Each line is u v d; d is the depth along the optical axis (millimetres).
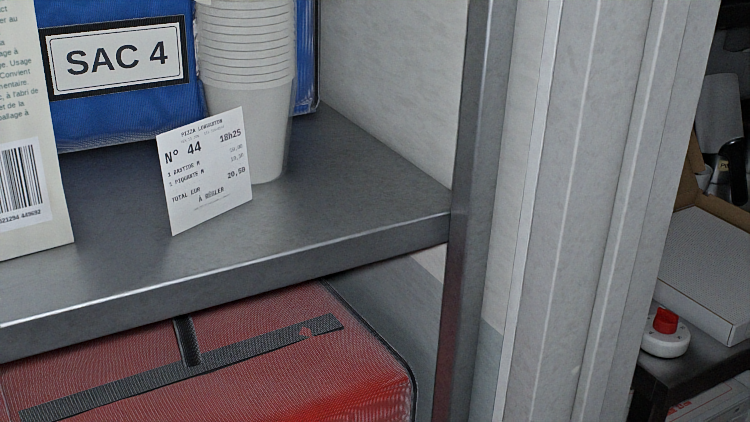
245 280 548
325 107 815
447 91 639
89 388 700
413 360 790
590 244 575
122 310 508
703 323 1162
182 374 722
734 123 1469
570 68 511
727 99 1452
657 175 581
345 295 904
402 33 680
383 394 729
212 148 580
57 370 723
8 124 498
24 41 483
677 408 1363
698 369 1084
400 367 752
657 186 587
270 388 712
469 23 547
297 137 741
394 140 731
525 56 547
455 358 663
